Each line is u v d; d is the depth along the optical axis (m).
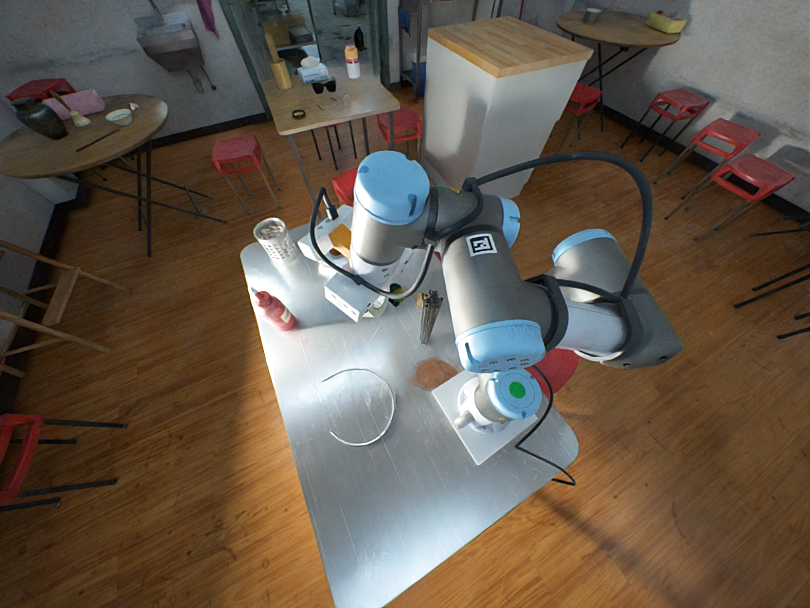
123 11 1.898
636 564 0.991
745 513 1.062
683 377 1.359
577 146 2.515
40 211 1.907
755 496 1.091
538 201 2.100
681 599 0.938
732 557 0.993
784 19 1.666
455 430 0.592
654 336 0.248
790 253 1.789
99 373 1.413
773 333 1.479
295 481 1.150
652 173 2.280
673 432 1.226
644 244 0.219
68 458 1.202
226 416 1.293
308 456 0.569
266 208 2.101
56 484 1.149
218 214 2.073
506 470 0.551
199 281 1.730
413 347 0.697
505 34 1.490
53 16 1.776
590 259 0.307
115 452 1.214
